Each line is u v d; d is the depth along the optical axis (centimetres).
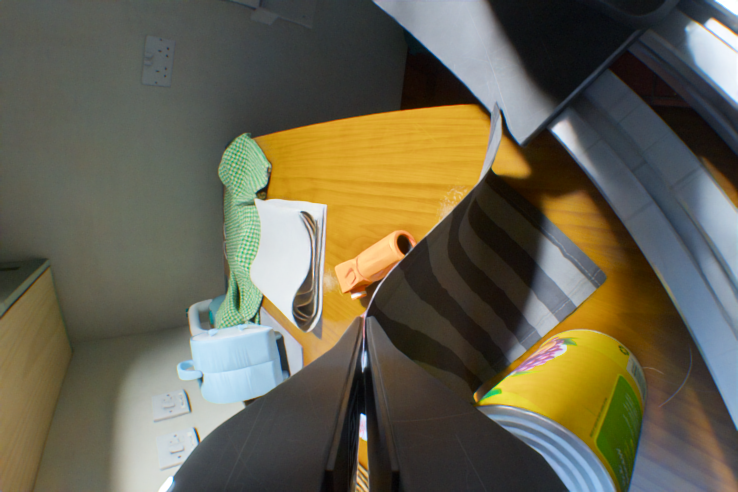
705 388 10.3
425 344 14.4
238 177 60.8
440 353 15.6
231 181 60.7
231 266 79.1
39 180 52.1
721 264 7.9
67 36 46.1
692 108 9.9
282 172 46.6
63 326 59.1
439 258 15.0
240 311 70.4
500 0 12.3
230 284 74.4
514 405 9.1
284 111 93.2
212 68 73.4
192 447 47.9
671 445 11.3
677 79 9.2
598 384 10.0
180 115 72.4
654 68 10.3
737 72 6.3
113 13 50.9
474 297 20.3
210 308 77.8
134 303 77.9
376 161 28.4
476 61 14.1
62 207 57.8
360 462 37.0
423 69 125.5
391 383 5.5
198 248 88.1
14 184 48.0
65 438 40.0
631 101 9.4
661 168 9.0
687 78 8.3
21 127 45.8
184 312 90.1
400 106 124.7
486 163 15.6
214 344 43.2
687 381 11.0
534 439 8.4
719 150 9.3
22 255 52.9
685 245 9.0
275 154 48.7
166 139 72.1
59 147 53.4
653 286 12.3
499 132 13.0
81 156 57.9
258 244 57.5
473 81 14.5
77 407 47.8
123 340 75.2
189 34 65.5
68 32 45.8
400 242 25.5
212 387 43.0
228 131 83.4
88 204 62.4
